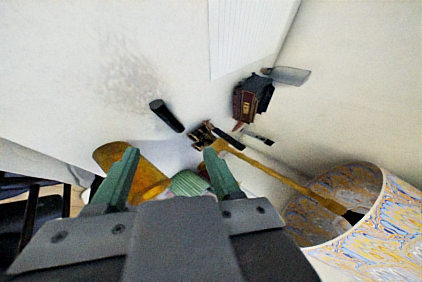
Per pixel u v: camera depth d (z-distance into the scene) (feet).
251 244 0.199
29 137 0.398
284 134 1.613
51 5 0.277
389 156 1.096
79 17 0.311
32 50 0.299
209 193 1.543
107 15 0.337
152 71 0.504
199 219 0.164
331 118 1.168
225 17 0.549
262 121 1.686
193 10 0.458
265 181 1.835
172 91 0.631
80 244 0.175
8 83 0.308
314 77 1.039
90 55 0.366
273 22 0.767
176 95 0.664
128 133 0.628
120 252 0.173
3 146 0.540
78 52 0.347
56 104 0.388
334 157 1.413
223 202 0.259
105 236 0.186
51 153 0.468
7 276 0.861
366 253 0.676
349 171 1.320
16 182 0.787
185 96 0.710
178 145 1.009
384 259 0.656
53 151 0.467
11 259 0.917
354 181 1.331
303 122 1.355
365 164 1.119
